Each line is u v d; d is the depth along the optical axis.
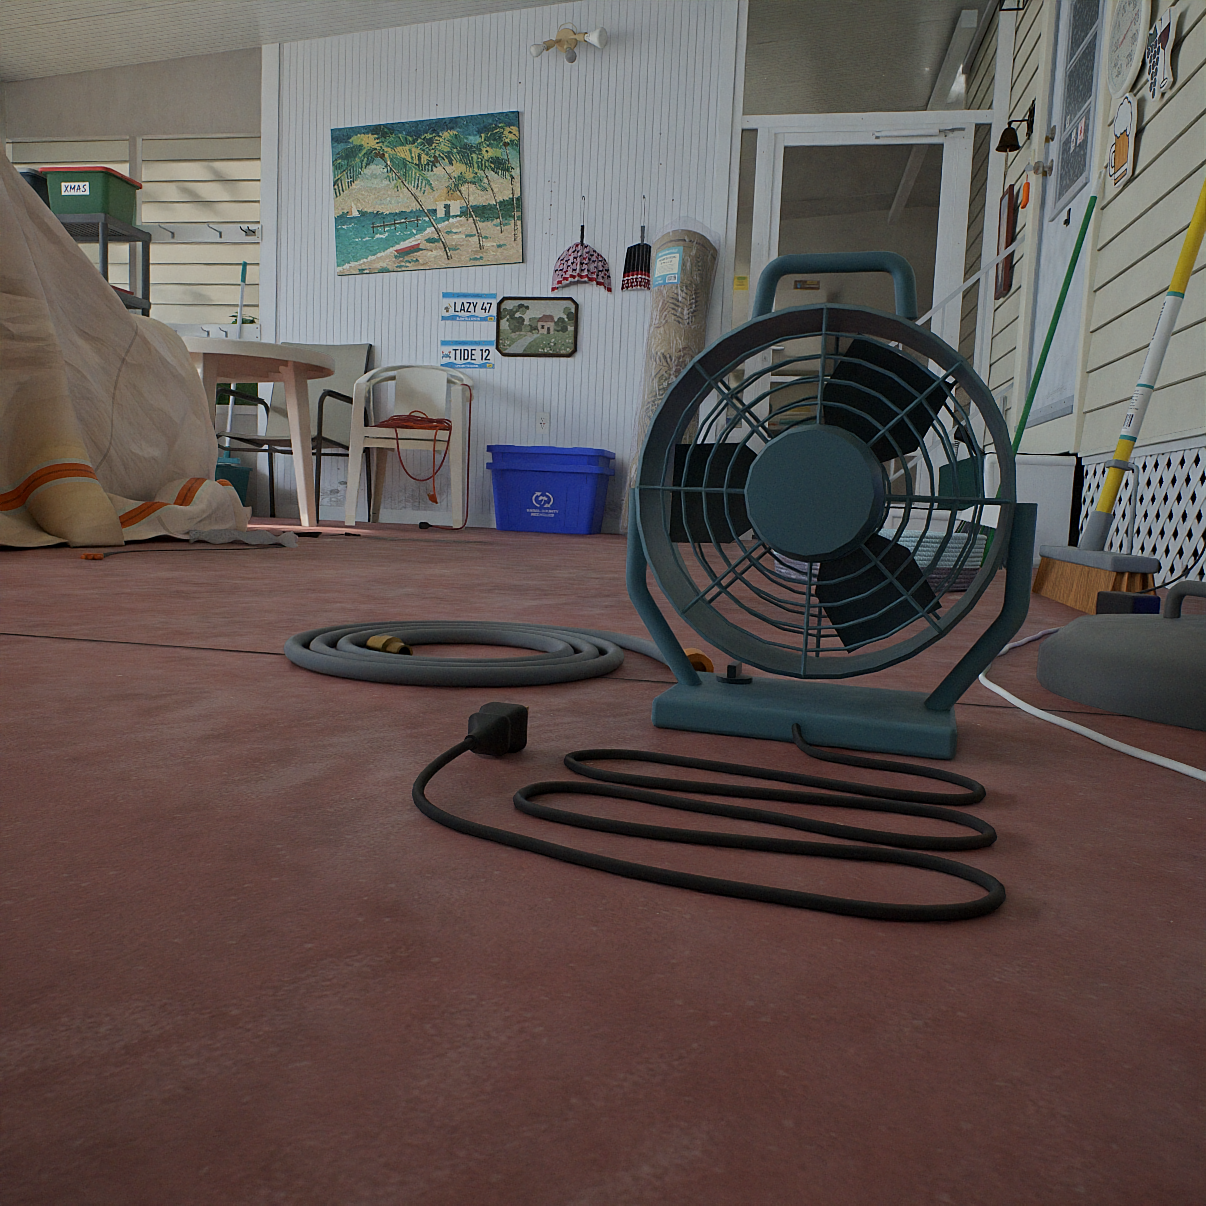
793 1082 0.269
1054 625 1.511
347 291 5.490
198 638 1.013
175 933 0.343
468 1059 0.274
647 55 5.108
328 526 4.526
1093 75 3.508
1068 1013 0.314
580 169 5.215
